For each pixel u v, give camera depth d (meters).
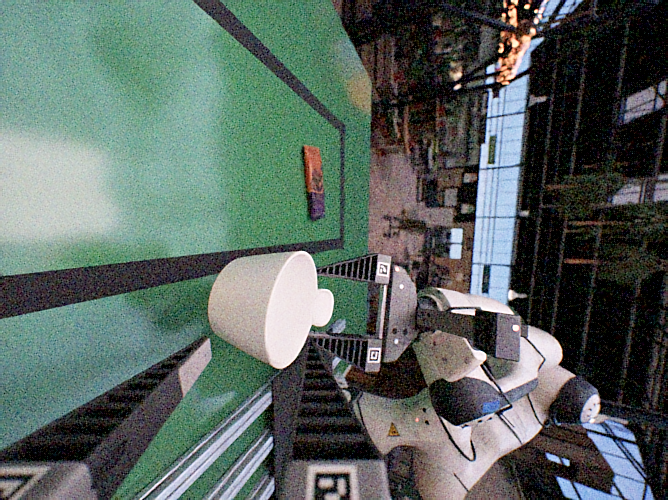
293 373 0.566
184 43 0.332
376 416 0.530
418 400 0.504
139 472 0.309
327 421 0.109
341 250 0.887
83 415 0.115
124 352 0.287
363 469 0.089
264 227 0.500
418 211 6.941
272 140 0.508
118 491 0.289
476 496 5.850
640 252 2.852
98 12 0.251
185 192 0.344
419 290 0.399
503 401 0.370
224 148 0.401
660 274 7.331
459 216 14.956
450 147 14.740
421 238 14.223
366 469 0.089
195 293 0.367
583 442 1.360
